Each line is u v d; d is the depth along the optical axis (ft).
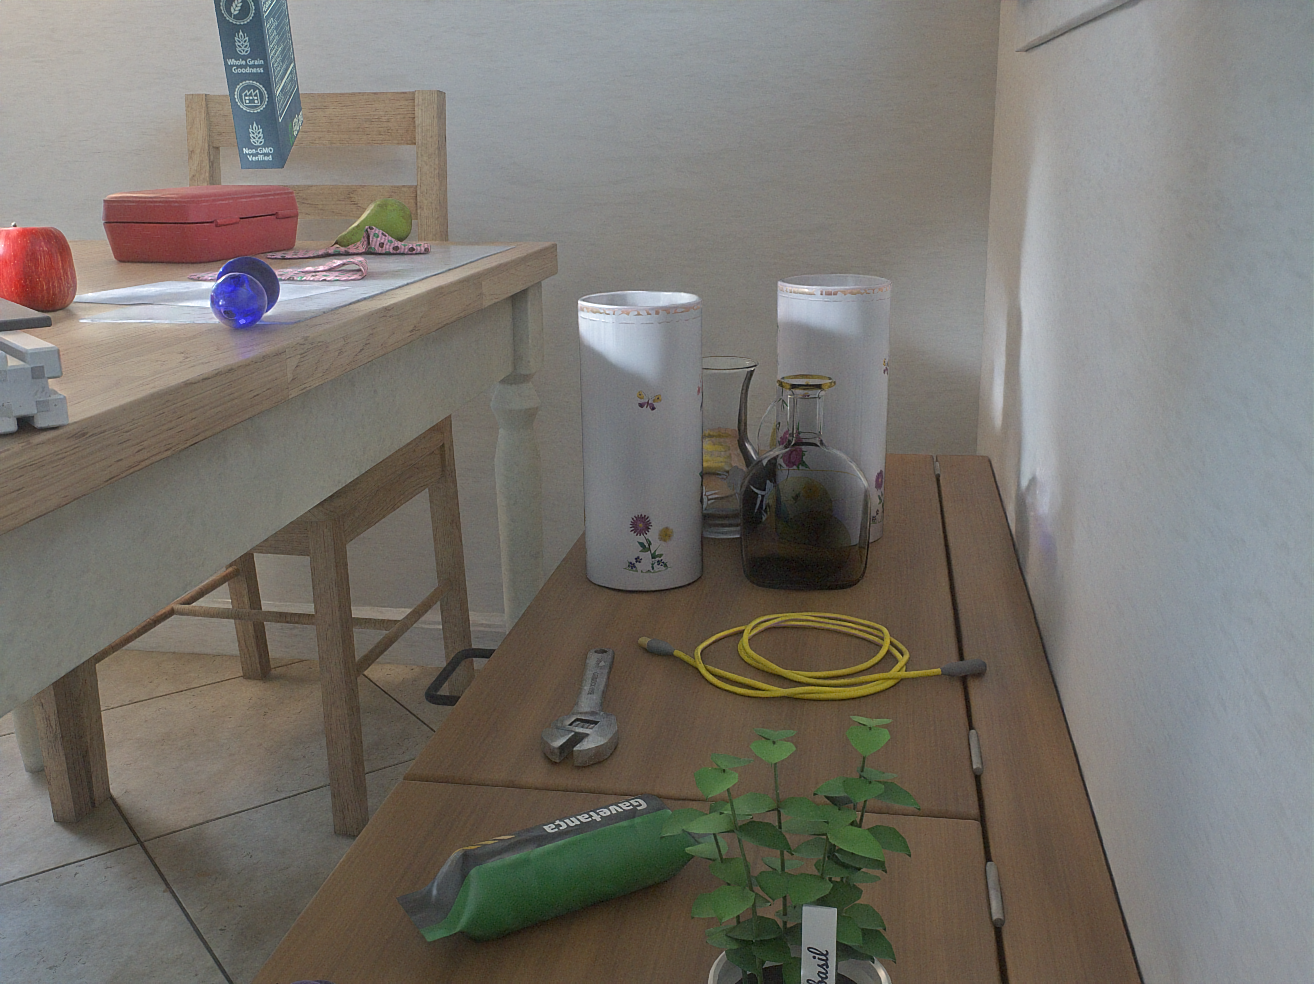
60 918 5.142
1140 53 2.648
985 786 2.989
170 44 6.799
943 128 6.309
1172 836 2.148
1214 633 1.927
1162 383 2.338
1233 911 1.780
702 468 4.296
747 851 2.734
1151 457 2.411
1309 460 1.528
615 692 3.501
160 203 4.670
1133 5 2.742
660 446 4.113
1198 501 2.049
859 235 6.506
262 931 5.046
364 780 5.751
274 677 7.360
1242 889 1.741
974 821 2.840
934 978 2.324
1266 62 1.757
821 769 3.074
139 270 4.522
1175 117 2.304
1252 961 1.686
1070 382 3.470
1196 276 2.111
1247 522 1.775
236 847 5.634
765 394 6.796
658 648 3.712
